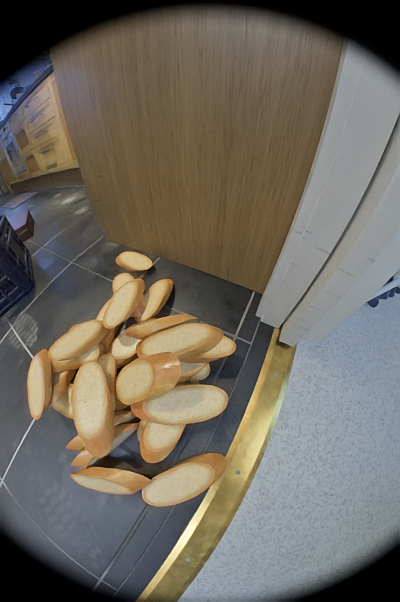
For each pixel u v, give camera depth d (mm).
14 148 816
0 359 303
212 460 235
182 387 249
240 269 419
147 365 215
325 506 175
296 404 299
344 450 235
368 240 138
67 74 129
